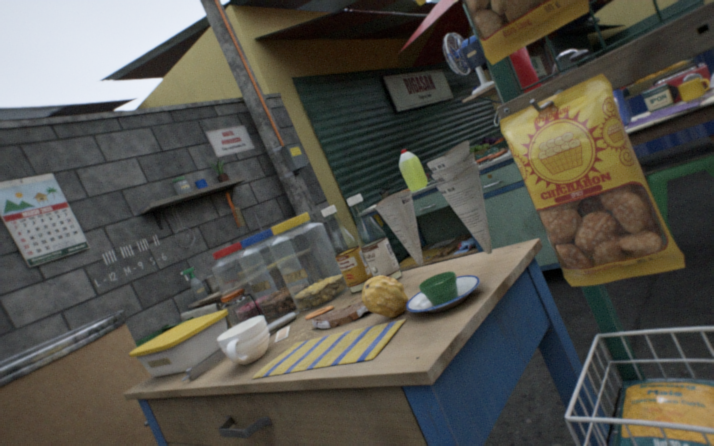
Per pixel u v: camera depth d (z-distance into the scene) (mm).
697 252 2310
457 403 550
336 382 602
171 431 1021
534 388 1738
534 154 547
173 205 3344
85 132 3052
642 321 1887
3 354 2484
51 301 2668
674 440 526
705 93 2296
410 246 901
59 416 1136
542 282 825
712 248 2294
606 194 520
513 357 684
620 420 505
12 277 2583
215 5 3845
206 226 3477
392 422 586
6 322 2520
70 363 1177
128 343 1370
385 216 893
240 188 3795
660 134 2162
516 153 570
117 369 1275
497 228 2724
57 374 1151
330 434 674
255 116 3909
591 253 556
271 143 3904
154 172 3307
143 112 3365
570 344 835
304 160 3925
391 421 587
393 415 581
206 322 1029
